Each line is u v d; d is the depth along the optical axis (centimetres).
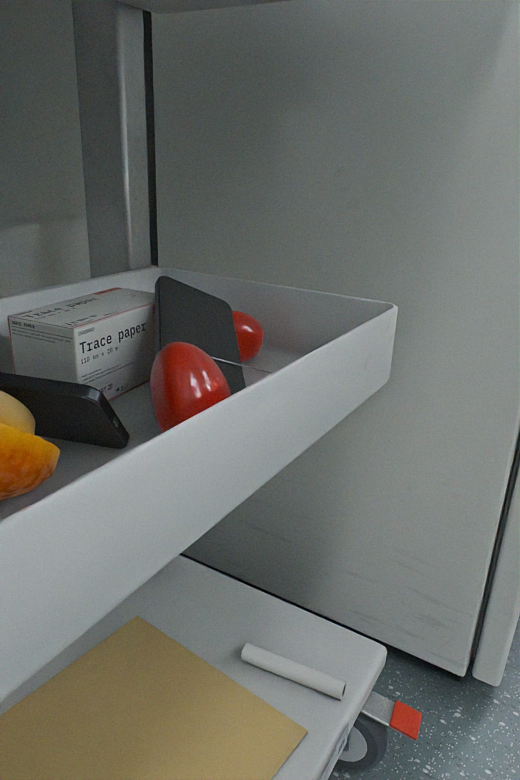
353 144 63.4
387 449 72.4
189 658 62.5
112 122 55.7
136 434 40.1
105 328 43.1
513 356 61.4
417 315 65.4
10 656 20.4
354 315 52.4
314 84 63.6
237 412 30.1
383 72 59.6
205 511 29.5
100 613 24.1
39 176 67.0
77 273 74.9
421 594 76.2
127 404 44.9
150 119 79.8
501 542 69.2
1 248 65.0
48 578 21.1
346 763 66.9
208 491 29.4
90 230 61.3
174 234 79.4
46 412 35.0
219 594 72.4
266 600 71.7
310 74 63.5
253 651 61.8
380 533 76.6
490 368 63.0
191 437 27.0
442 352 65.2
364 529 77.8
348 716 57.4
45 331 41.5
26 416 31.9
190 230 77.9
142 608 69.7
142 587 73.1
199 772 51.0
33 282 69.5
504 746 71.3
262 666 61.2
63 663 61.8
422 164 60.4
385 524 75.8
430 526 72.5
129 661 61.9
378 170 62.8
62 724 54.8
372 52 59.6
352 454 75.2
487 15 53.6
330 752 53.9
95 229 60.9
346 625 84.5
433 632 77.0
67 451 37.5
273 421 33.9
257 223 72.4
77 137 70.3
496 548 70.8
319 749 53.8
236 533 90.4
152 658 62.3
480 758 69.8
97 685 58.9
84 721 55.2
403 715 63.1
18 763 51.2
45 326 41.4
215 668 61.4
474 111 56.5
